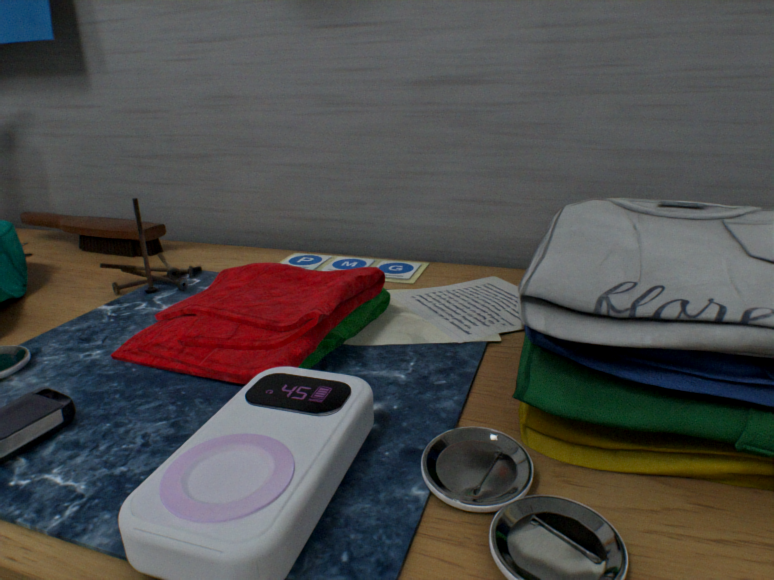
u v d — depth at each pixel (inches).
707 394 10.23
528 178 22.58
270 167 26.27
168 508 8.58
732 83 19.19
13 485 10.92
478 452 11.43
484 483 10.65
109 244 26.54
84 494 10.66
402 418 12.93
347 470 11.21
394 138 23.83
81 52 27.55
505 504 10.04
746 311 9.80
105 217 28.25
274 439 10.22
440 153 23.41
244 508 8.54
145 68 26.66
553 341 11.64
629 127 20.73
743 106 19.32
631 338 10.20
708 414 10.25
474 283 21.73
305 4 23.12
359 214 25.59
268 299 16.88
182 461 9.65
